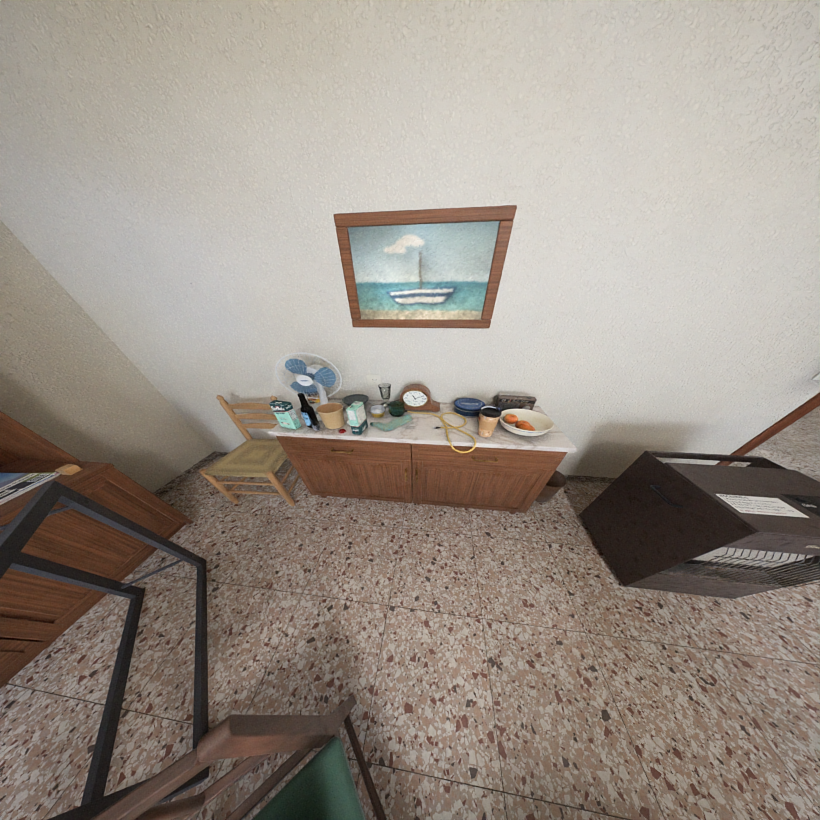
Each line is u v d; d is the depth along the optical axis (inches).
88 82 26.40
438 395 50.46
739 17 19.89
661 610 37.82
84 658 33.70
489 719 28.32
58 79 26.50
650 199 27.56
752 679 30.94
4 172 32.80
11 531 20.90
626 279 32.99
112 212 34.56
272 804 16.33
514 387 46.96
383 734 27.46
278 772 18.04
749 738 26.85
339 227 31.98
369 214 30.62
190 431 68.06
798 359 37.49
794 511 25.98
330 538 50.04
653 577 35.30
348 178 29.27
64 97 27.37
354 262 34.88
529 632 35.59
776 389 41.18
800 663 32.20
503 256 32.01
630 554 38.64
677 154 25.13
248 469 50.20
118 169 31.19
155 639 35.48
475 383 47.36
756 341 36.42
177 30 23.45
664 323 36.19
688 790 24.09
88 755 26.47
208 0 22.15
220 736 10.36
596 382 44.19
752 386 41.31
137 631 36.38
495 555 46.25
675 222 28.62
